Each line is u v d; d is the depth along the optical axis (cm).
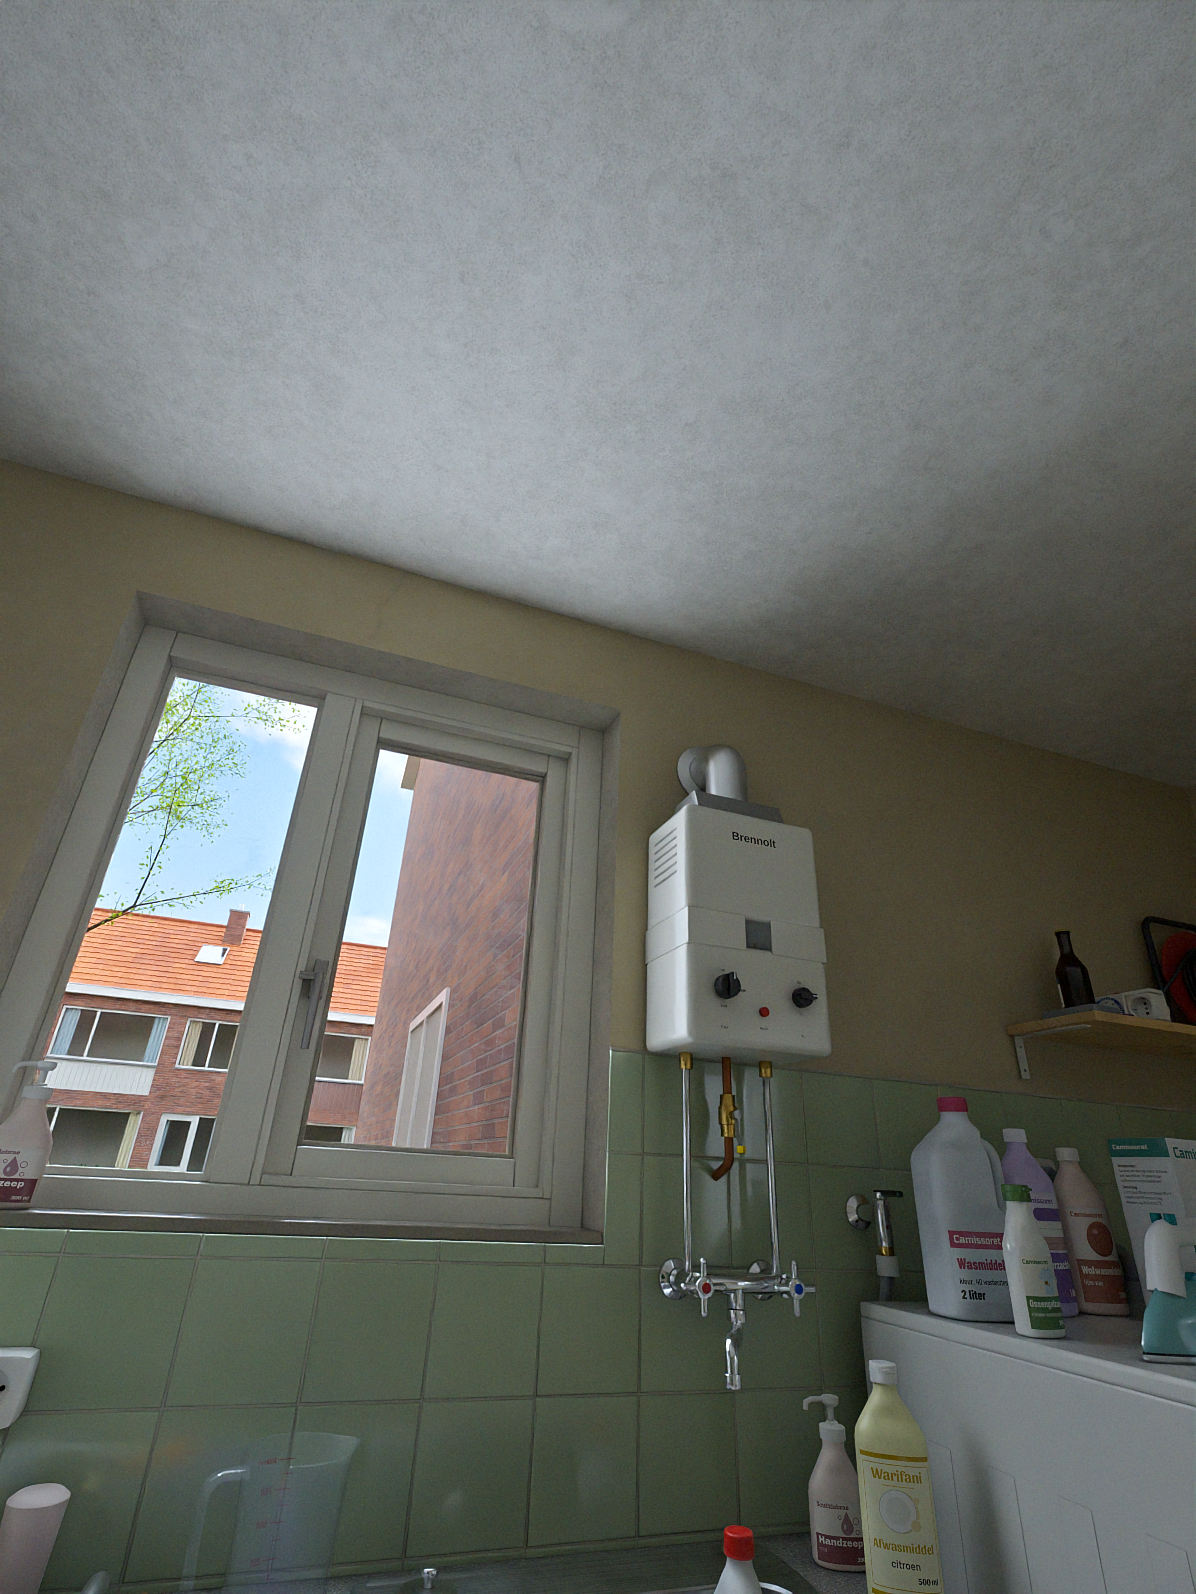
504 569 150.0
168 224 97.3
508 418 119.9
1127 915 184.2
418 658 144.5
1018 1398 91.0
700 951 120.3
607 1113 121.9
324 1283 99.8
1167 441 117.7
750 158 87.9
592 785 157.8
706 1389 110.2
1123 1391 80.5
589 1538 98.4
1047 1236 116.7
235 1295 96.1
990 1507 91.6
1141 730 189.3
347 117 86.4
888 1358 110.2
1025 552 139.3
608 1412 104.8
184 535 138.0
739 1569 84.0
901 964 154.4
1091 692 176.3
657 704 160.2
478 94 84.0
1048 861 182.3
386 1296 101.5
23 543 127.1
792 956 125.9
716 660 171.4
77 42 81.7
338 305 105.4
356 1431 94.8
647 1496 102.4
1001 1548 89.3
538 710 158.2
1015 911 171.6
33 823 110.5
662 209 93.0
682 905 124.9
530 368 112.3
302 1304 98.1
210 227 97.4
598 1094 127.0
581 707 156.4
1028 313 101.7
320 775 138.4
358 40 80.4
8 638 119.9
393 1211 114.5
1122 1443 79.6
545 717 160.5
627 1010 130.2
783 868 132.7
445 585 153.8
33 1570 75.8
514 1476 98.4
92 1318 90.6
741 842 131.8
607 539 141.6
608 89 83.0
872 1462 92.9
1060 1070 157.5
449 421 120.9
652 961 131.8
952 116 83.6
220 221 96.7
